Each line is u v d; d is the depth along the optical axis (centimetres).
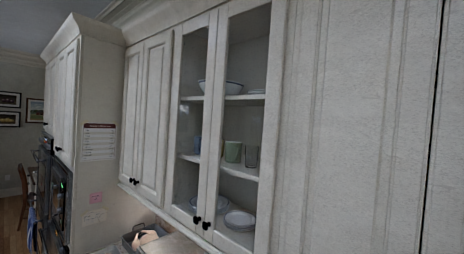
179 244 119.0
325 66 56.1
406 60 44.7
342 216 52.3
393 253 45.3
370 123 48.9
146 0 185.3
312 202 58.2
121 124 152.2
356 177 50.5
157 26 119.8
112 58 148.0
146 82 127.7
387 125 47.4
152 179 118.9
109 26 139.8
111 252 146.2
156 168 117.3
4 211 362.2
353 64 51.6
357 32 51.2
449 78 40.3
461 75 39.2
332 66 54.9
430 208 41.6
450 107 40.1
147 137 124.4
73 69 136.3
